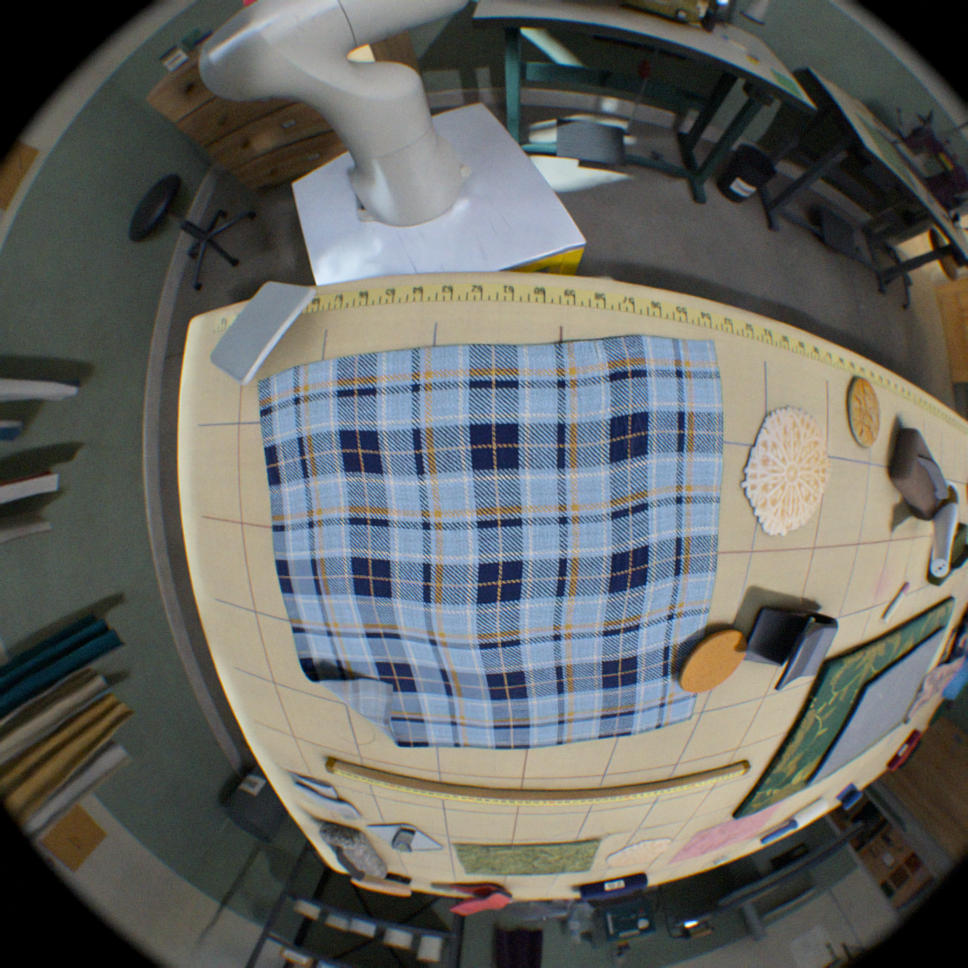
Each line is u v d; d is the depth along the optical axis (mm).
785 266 1011
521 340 256
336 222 391
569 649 283
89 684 425
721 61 260
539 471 266
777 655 262
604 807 316
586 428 261
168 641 1150
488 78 783
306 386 262
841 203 874
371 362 258
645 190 1003
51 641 360
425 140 256
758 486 260
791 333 244
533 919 593
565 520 270
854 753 284
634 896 306
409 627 284
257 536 280
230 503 278
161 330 1054
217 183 993
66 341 490
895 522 262
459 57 643
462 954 527
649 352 251
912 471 215
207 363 262
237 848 822
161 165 559
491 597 279
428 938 517
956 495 186
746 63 242
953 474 246
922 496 218
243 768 1409
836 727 283
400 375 260
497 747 299
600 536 271
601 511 268
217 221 973
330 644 290
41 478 350
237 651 299
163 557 1209
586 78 642
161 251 869
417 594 280
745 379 253
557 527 271
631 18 241
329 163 374
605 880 359
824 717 281
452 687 291
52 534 511
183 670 1208
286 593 285
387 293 252
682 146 921
